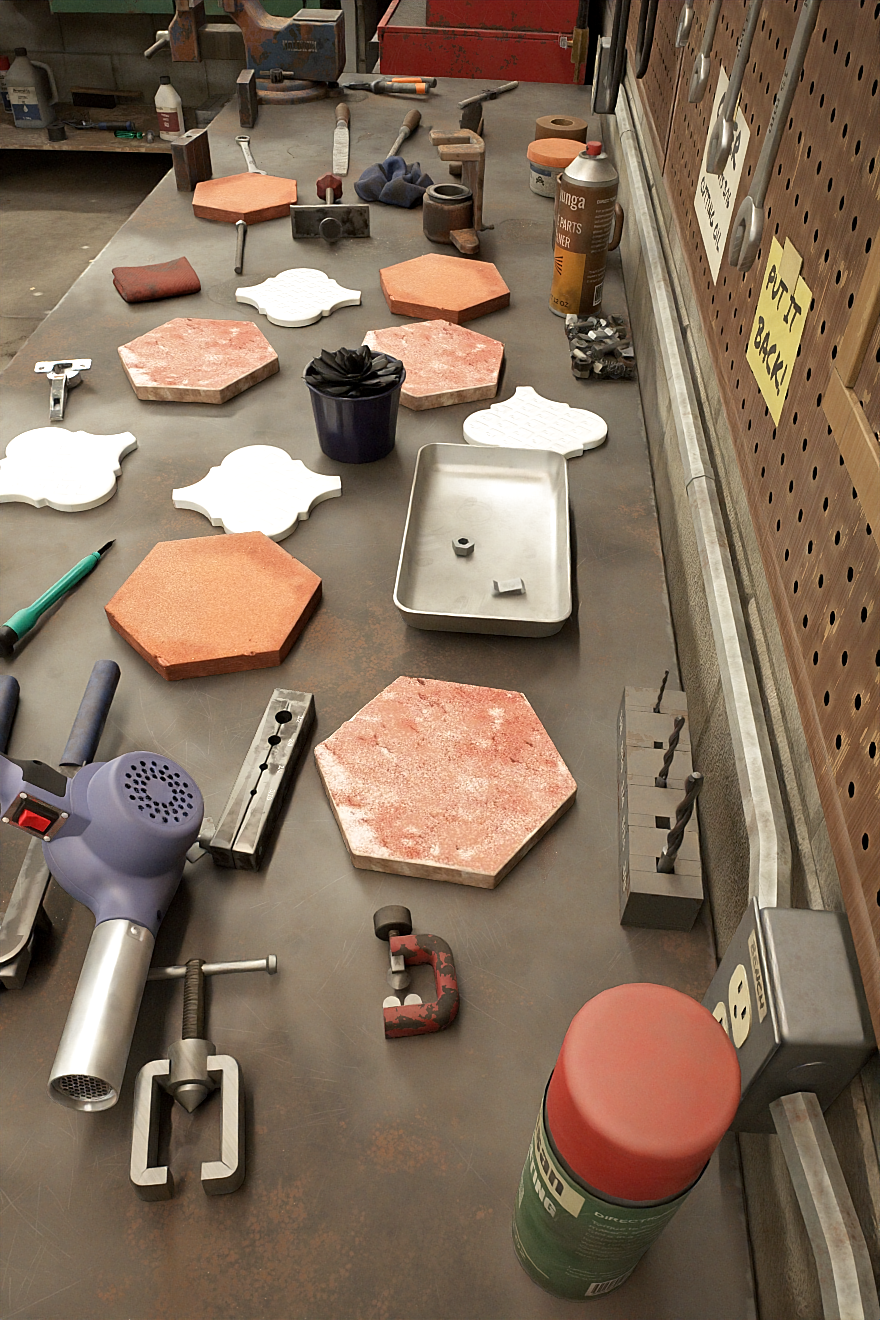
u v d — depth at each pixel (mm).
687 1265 467
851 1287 366
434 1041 546
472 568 823
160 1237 470
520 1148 506
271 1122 512
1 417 1002
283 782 655
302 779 676
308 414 1018
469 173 1324
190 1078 502
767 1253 511
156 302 1199
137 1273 458
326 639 777
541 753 676
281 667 753
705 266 749
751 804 539
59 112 3993
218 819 650
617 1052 330
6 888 608
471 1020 556
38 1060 531
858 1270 370
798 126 521
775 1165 513
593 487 937
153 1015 552
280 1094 523
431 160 1605
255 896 610
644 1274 464
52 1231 470
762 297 575
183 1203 482
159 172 4091
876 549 383
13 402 1023
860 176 423
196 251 1314
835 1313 364
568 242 1130
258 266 1282
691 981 576
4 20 3918
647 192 1219
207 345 1084
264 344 1089
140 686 735
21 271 3351
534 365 1106
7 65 3870
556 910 608
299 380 1068
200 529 874
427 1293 456
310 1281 459
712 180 739
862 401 408
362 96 1873
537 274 1286
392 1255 468
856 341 346
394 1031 537
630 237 1419
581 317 1190
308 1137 507
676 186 903
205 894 609
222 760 686
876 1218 387
